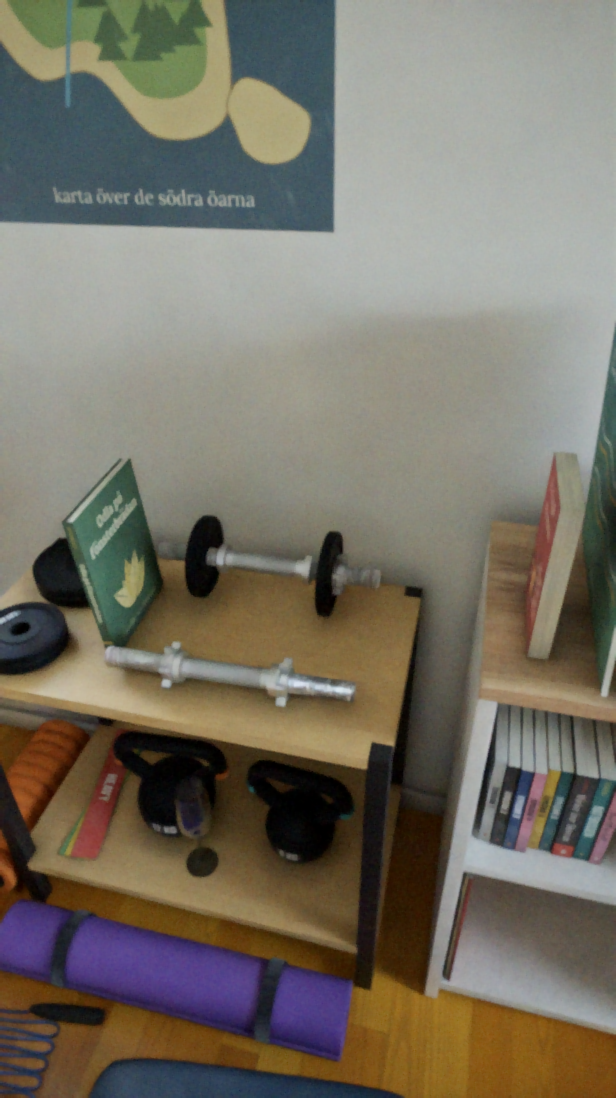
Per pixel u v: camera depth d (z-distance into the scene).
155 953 1.177
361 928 1.111
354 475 1.099
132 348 1.072
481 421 0.996
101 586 0.974
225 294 0.987
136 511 1.065
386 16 0.764
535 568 0.824
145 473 1.201
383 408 1.023
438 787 1.471
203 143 0.883
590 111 0.766
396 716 0.929
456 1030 1.173
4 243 1.028
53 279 1.041
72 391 1.144
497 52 0.758
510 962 1.200
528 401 0.963
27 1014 1.207
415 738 1.404
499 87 0.774
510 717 0.964
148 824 1.280
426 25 0.760
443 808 1.487
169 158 0.903
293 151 0.862
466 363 0.955
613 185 0.799
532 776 0.895
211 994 1.134
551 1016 1.147
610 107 0.760
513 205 0.835
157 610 1.118
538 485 1.029
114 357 1.089
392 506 1.113
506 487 1.044
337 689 0.912
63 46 0.861
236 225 0.929
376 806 0.923
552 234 0.842
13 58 0.883
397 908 1.343
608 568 0.747
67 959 1.185
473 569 1.141
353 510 1.136
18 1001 1.224
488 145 0.807
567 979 1.177
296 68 0.812
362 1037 1.168
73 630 1.083
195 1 0.800
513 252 0.864
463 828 0.928
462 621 1.207
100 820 1.345
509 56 0.757
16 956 1.203
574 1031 1.169
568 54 0.743
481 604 1.013
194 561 1.037
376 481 1.095
